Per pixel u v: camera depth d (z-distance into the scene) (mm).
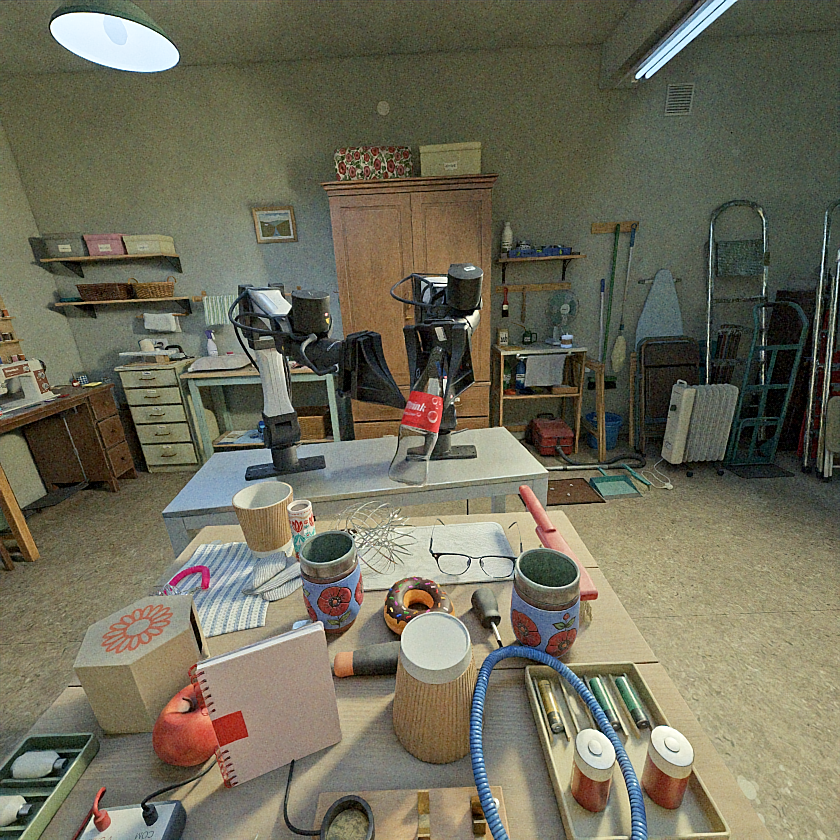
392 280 2597
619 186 2875
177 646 448
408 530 781
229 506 890
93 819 339
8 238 2726
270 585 645
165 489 2920
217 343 3228
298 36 2376
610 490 2604
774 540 2061
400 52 2593
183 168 2818
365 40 2448
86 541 2342
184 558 738
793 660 1433
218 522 901
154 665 433
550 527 662
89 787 399
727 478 2688
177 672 454
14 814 366
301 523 671
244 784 396
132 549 2247
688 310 3168
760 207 2892
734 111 2729
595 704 431
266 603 620
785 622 1587
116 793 394
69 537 2390
